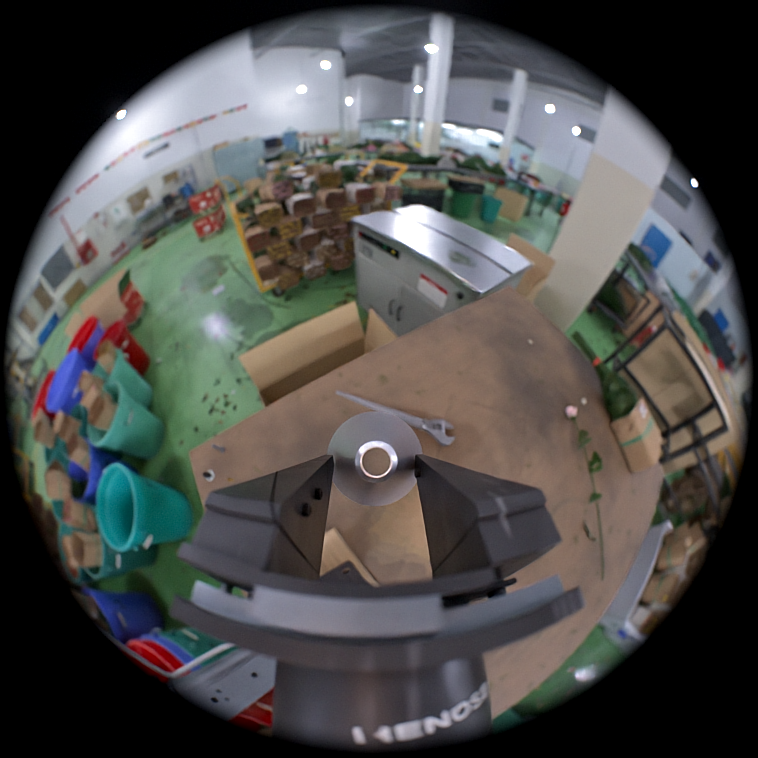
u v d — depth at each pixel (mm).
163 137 2045
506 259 931
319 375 931
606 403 497
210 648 318
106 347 825
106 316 1344
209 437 1183
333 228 1463
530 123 6612
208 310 1799
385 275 1213
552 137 6421
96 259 2828
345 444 135
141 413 951
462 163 2930
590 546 311
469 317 681
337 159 2442
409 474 137
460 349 610
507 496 55
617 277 2086
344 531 376
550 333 671
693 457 447
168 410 1251
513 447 466
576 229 1053
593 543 313
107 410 647
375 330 824
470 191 2619
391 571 335
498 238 2787
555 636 192
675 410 584
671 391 595
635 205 550
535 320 700
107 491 538
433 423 481
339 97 6352
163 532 643
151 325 1737
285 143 5186
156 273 2416
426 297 1055
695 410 436
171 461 1066
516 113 4767
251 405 1314
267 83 3732
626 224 698
